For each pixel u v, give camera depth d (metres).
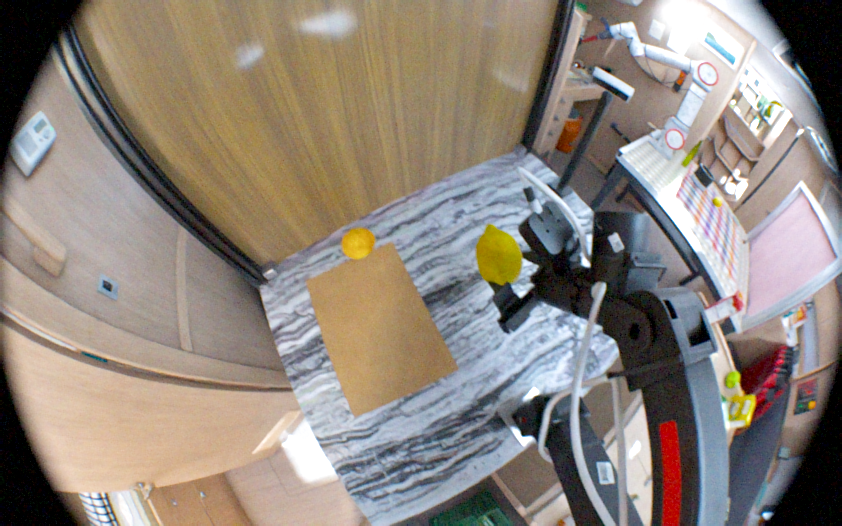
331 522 0.800
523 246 0.522
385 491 0.313
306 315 0.463
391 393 0.394
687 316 0.099
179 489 0.463
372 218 0.564
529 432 0.273
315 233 0.517
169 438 0.293
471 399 0.389
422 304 0.466
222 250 0.362
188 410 0.346
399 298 0.472
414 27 0.256
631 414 0.463
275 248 0.477
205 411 0.403
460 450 0.348
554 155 1.955
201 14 0.093
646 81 0.968
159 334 0.306
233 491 0.804
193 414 0.364
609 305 0.165
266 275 0.482
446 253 0.518
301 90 0.263
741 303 0.333
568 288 0.225
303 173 0.382
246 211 0.363
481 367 0.414
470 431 0.363
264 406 0.661
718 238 0.601
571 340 0.425
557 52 0.362
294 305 0.473
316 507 0.840
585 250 0.210
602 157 1.787
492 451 0.343
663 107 0.971
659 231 1.578
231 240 0.385
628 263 0.148
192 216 0.269
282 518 0.771
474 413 0.377
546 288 0.255
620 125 1.429
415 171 0.538
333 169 0.413
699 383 0.073
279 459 0.962
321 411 0.380
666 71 0.756
